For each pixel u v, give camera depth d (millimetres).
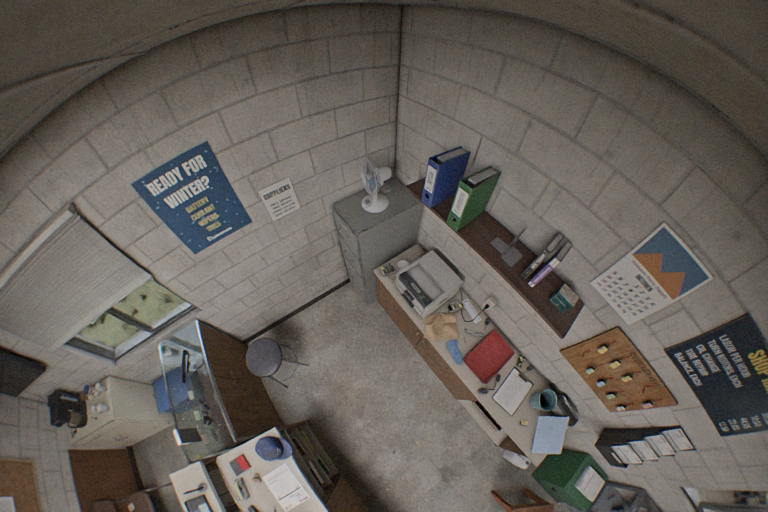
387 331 2455
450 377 1736
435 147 1338
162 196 851
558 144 722
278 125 1041
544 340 1285
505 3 353
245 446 1075
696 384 412
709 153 264
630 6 80
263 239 1521
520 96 741
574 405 1210
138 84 479
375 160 1658
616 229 660
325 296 2667
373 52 1015
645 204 521
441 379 2003
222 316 1750
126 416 1060
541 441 1120
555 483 1161
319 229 1825
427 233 1947
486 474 1562
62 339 643
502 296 1486
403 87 1252
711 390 340
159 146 704
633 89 386
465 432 1831
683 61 119
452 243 1707
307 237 1804
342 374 2175
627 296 694
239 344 2096
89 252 648
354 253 1815
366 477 1589
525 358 1497
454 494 1470
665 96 313
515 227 1133
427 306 1550
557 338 1175
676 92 277
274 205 1385
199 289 1399
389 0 669
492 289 1549
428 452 1733
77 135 393
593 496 905
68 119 330
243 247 1446
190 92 654
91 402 918
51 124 279
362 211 1661
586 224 772
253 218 1348
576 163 697
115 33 118
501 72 743
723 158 229
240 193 1171
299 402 1982
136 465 1189
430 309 1592
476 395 1395
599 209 695
